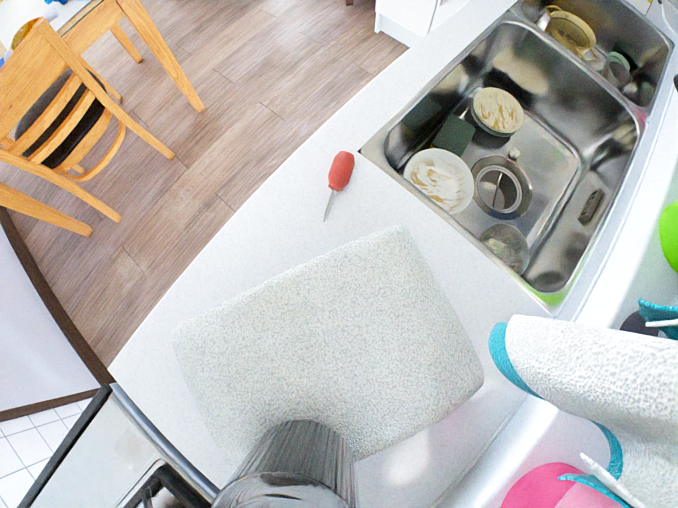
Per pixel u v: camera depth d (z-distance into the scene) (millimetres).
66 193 1331
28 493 318
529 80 597
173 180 1339
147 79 1457
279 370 326
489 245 592
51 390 826
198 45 1498
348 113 454
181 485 338
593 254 417
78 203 1320
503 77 640
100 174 1349
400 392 328
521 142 659
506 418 372
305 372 331
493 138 659
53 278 1247
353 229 420
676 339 127
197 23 1536
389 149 508
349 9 1546
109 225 1298
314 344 339
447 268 412
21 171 1361
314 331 342
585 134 592
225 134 1382
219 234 418
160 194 1327
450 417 375
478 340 394
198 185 1334
